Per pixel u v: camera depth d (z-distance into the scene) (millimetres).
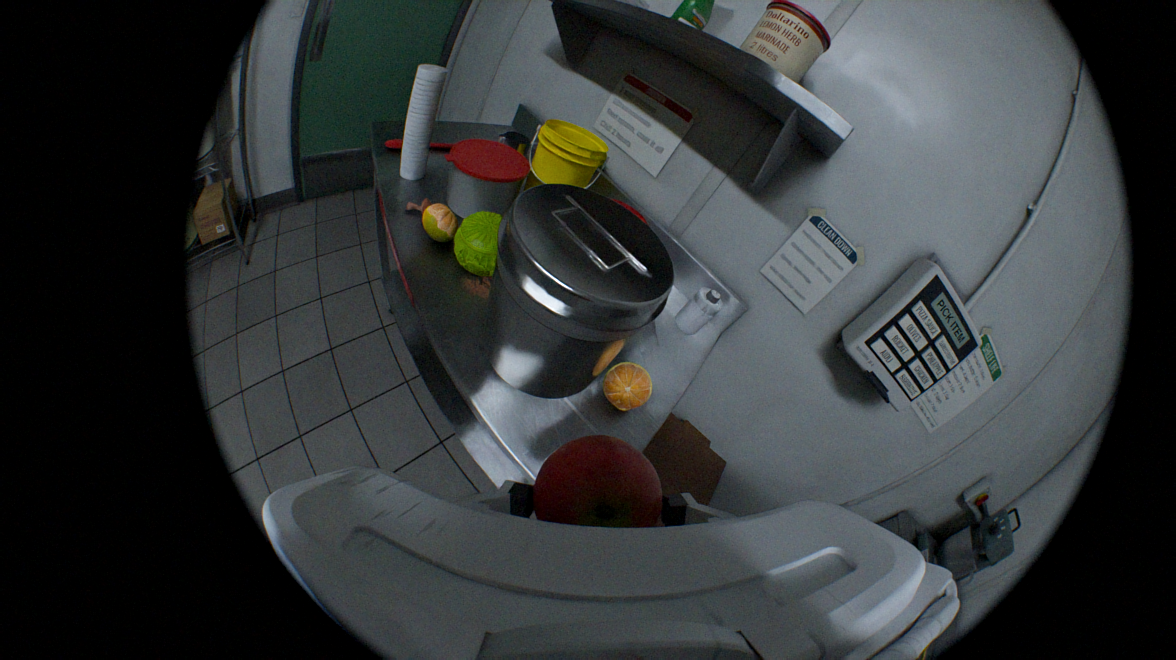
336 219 869
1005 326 314
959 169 338
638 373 381
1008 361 307
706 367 787
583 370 293
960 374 403
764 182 574
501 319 255
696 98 598
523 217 232
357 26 420
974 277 364
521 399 315
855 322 516
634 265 280
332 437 388
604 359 298
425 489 55
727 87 555
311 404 380
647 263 297
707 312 577
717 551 56
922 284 372
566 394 334
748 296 672
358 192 1073
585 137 663
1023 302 272
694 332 620
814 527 61
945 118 323
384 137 442
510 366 284
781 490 769
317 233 732
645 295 254
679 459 674
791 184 554
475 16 939
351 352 647
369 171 1093
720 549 57
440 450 692
